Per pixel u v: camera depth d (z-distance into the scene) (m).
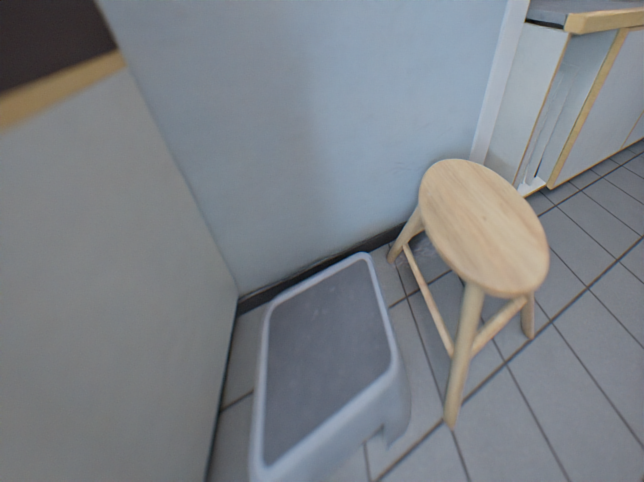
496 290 0.371
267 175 0.494
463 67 0.616
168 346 0.330
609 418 0.470
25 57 0.206
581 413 0.475
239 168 0.460
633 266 0.718
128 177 0.299
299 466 0.333
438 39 0.542
